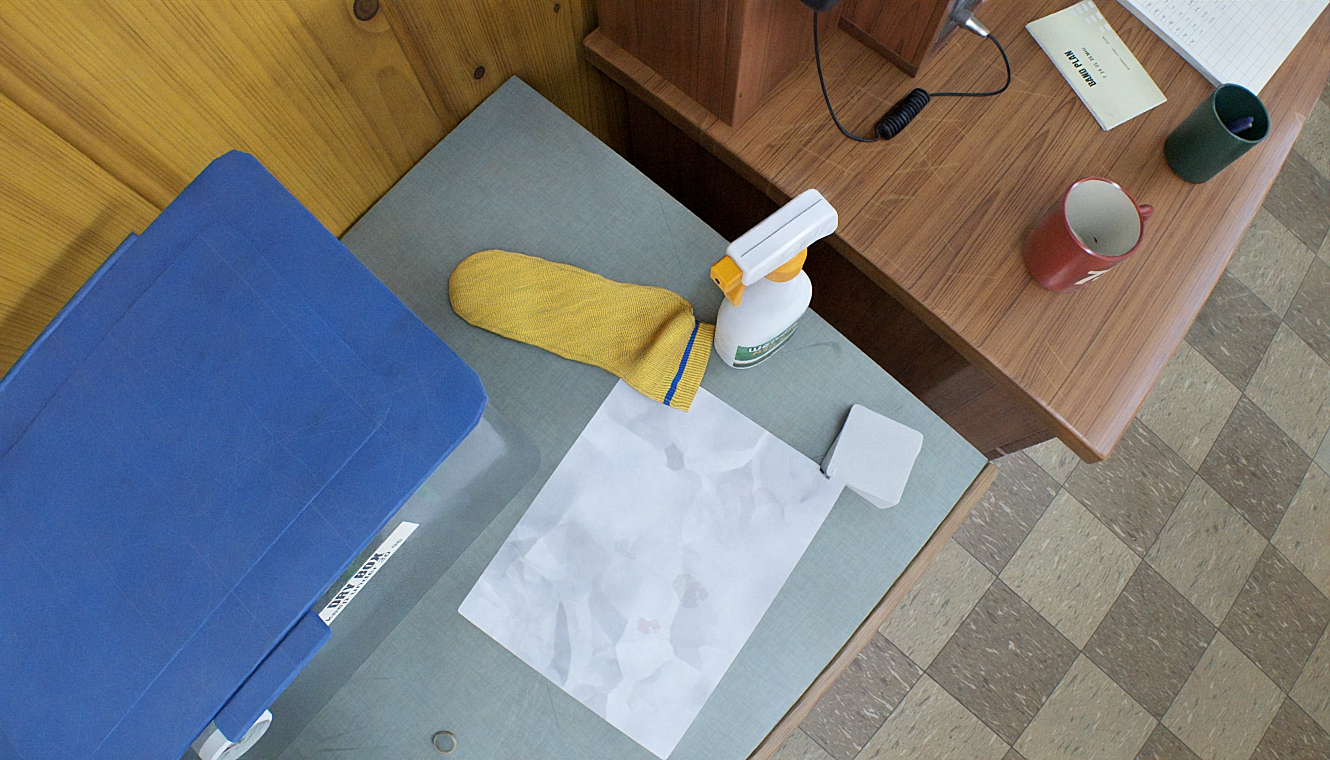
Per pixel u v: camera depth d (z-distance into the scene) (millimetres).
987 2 760
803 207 448
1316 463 1383
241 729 361
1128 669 1298
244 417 398
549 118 714
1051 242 626
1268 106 733
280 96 517
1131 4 752
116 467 392
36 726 356
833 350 657
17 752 354
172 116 449
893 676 1305
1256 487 1374
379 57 572
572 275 663
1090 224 665
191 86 446
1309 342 1446
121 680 364
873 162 712
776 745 581
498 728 586
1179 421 1408
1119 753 1261
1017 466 1391
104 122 411
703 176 880
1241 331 1452
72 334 413
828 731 1285
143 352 408
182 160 481
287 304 413
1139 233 596
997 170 710
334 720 586
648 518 624
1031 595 1335
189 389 402
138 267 423
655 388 637
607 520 624
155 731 359
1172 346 667
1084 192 629
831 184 706
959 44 746
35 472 391
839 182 707
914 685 1301
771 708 589
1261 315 1461
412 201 695
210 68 449
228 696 365
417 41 599
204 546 381
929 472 632
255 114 509
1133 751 1261
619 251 680
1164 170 712
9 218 392
